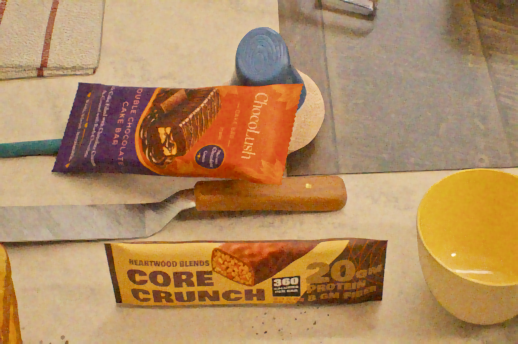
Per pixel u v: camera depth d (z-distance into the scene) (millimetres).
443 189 679
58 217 744
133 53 879
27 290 710
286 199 735
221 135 724
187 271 662
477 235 706
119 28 902
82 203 764
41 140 795
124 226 743
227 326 685
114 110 773
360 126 807
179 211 733
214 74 857
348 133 802
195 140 731
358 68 854
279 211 752
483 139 793
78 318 693
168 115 752
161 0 928
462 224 702
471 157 780
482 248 706
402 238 731
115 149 757
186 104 751
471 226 704
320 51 870
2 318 641
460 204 694
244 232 739
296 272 663
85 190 772
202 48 880
